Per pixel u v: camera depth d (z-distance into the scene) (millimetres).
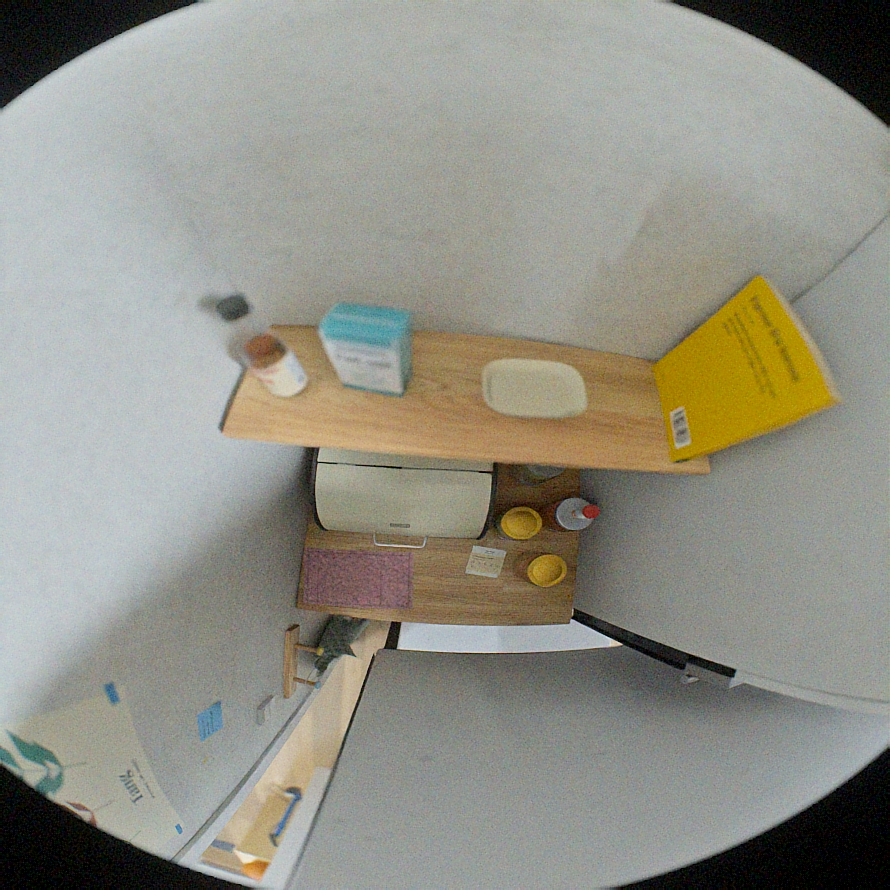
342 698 1274
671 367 417
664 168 160
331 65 86
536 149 173
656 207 207
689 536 443
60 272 130
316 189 227
